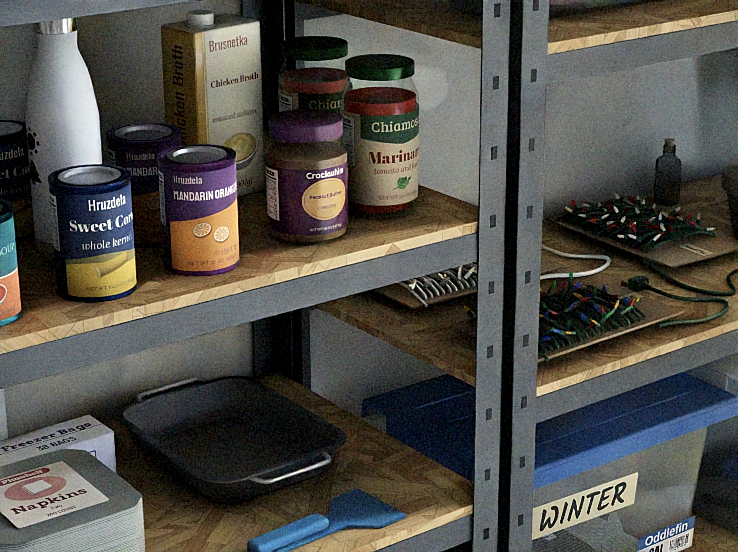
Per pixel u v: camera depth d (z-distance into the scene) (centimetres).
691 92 257.8
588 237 236.4
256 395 206.2
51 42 153.7
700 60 257.0
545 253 230.0
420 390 223.3
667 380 226.0
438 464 194.8
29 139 156.9
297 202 164.4
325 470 193.4
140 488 189.4
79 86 155.1
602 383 193.0
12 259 145.8
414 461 195.5
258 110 180.8
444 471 193.0
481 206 172.9
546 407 188.2
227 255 158.7
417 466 194.3
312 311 223.2
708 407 217.8
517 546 191.5
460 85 228.2
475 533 186.5
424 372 239.3
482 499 185.6
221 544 177.0
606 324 198.4
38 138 155.8
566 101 241.6
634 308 201.4
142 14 194.7
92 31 191.3
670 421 213.8
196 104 174.6
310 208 164.6
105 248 150.1
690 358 201.8
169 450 188.6
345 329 227.7
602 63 178.3
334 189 165.0
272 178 165.2
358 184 173.1
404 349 199.5
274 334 219.5
